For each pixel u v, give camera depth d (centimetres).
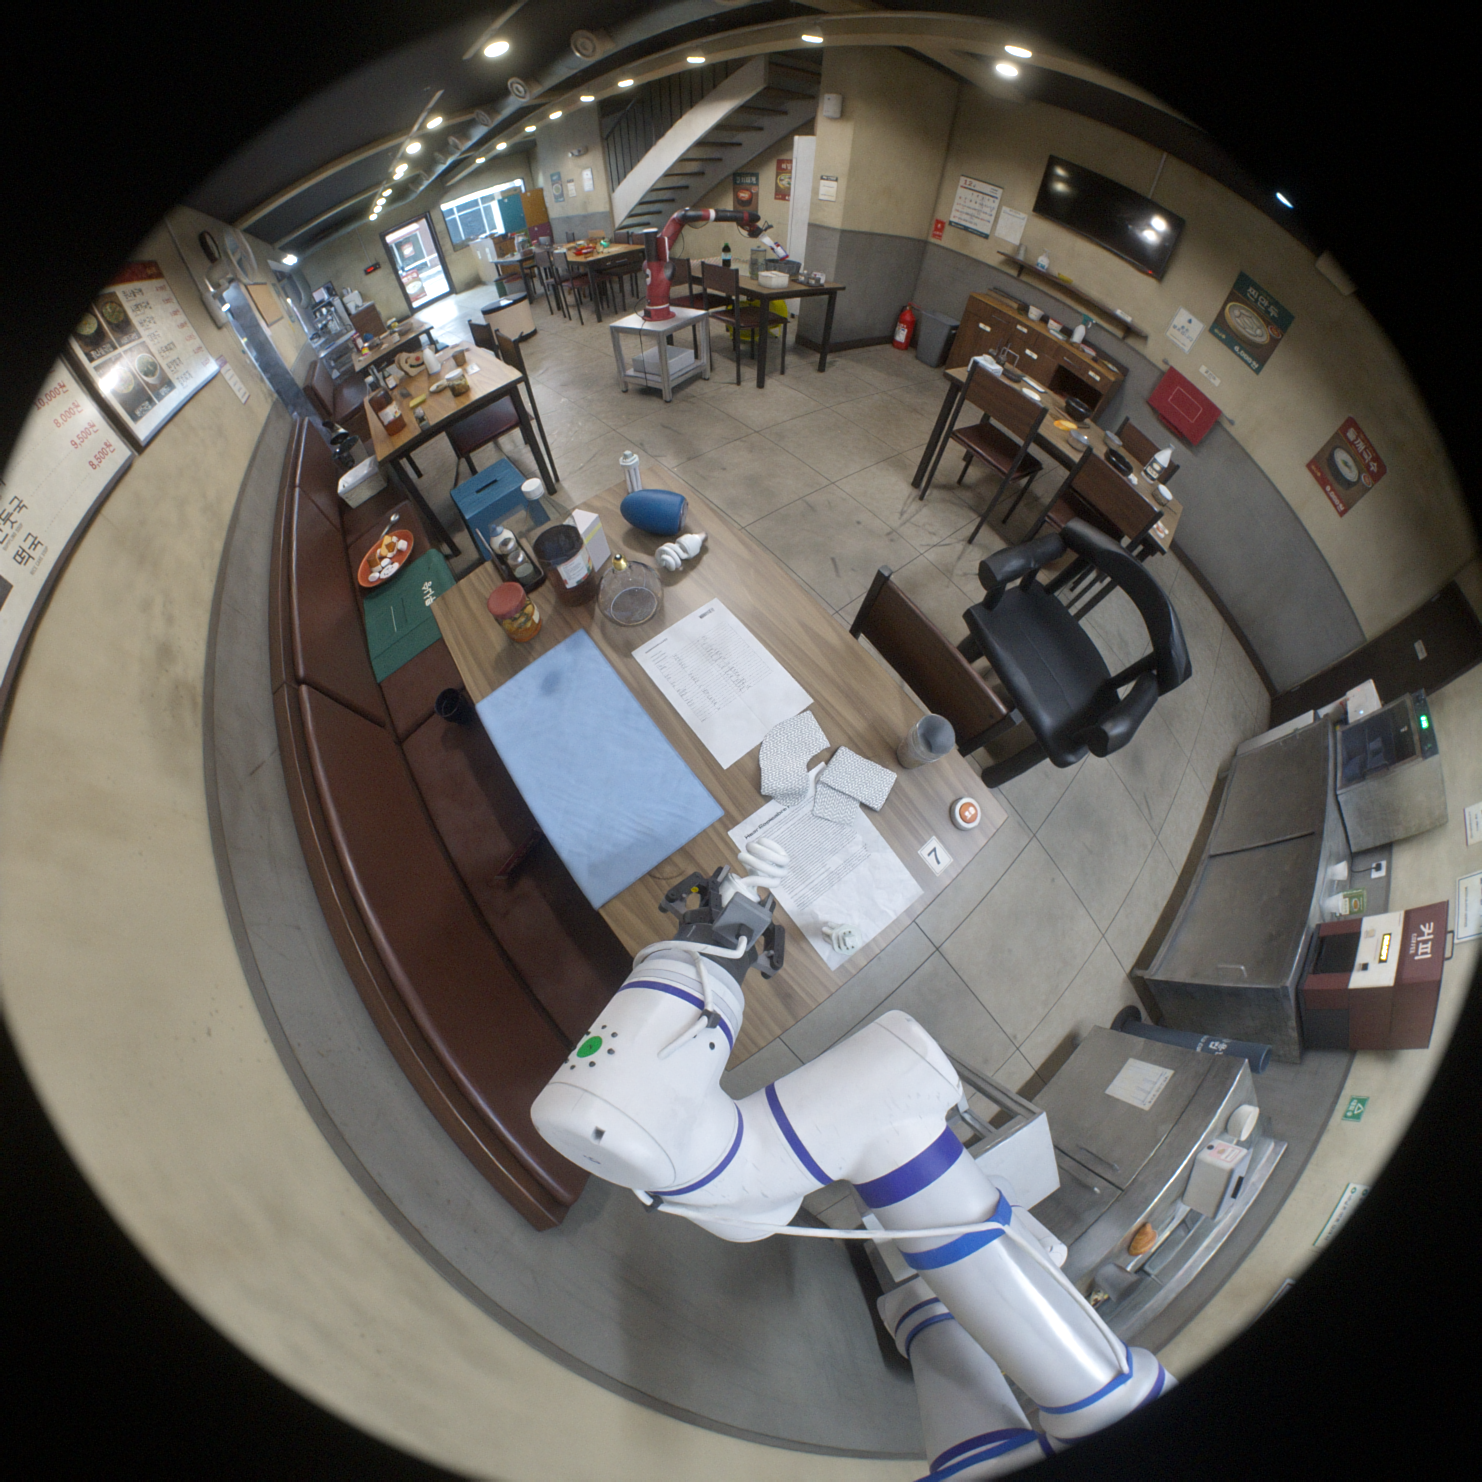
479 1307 15.8
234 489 59.7
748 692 80.7
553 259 216.6
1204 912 103.8
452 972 63.3
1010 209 97.7
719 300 203.4
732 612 86.0
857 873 70.8
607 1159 17.1
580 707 79.6
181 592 36.5
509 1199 37.0
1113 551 90.5
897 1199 17.7
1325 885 48.6
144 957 13.1
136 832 18.5
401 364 129.0
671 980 28.6
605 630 84.8
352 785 68.5
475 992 65.2
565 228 283.7
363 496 139.6
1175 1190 28.8
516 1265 26.3
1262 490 104.2
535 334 281.1
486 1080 49.5
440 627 86.0
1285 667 145.4
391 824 75.4
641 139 162.2
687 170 197.6
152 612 27.7
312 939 44.1
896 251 172.4
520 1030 68.4
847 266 177.2
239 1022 22.5
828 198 125.7
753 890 49.7
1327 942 36.8
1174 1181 30.3
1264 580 136.9
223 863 33.0
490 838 98.4
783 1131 22.6
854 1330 41.5
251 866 38.9
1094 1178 51.7
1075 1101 83.9
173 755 29.5
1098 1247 29.7
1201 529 168.5
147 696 25.5
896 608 75.7
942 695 78.7
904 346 259.1
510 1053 60.2
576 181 198.1
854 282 193.0
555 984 88.2
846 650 83.6
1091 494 110.6
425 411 122.5
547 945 91.0
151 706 26.2
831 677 81.8
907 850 72.0
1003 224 113.2
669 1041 23.6
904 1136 20.7
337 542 117.9
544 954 90.4
